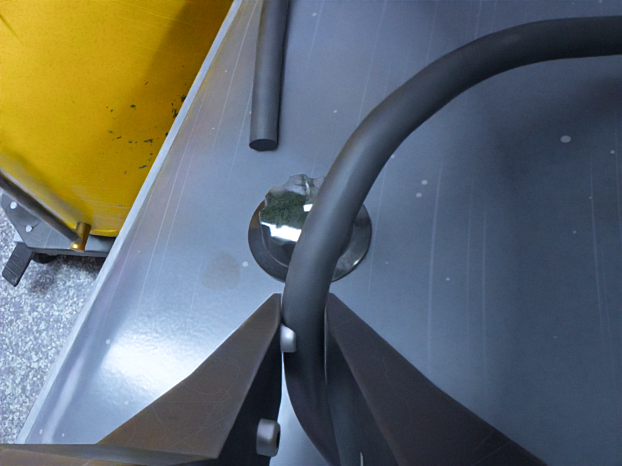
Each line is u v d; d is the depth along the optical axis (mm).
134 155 465
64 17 323
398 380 79
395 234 146
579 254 127
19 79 360
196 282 167
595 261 125
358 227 148
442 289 137
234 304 160
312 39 171
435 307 137
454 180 143
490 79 145
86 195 524
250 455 87
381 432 70
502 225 135
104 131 427
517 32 102
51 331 785
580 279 126
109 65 367
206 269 167
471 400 129
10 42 329
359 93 160
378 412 73
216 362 92
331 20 170
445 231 141
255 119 165
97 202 538
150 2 343
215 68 190
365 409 77
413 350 137
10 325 820
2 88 368
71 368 183
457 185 142
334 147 159
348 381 86
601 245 126
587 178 130
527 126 138
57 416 179
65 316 782
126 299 177
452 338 134
